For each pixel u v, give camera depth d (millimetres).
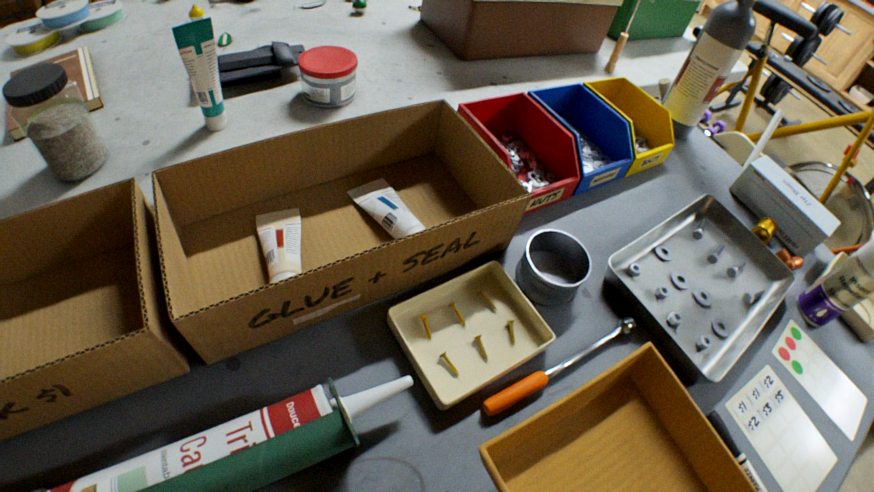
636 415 303
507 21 674
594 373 370
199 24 416
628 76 786
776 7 1148
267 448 247
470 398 343
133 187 331
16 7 1865
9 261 315
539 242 438
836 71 2908
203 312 271
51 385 238
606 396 311
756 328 395
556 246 442
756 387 373
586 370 371
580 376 367
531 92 529
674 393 289
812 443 337
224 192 407
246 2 792
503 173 412
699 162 625
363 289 360
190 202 392
